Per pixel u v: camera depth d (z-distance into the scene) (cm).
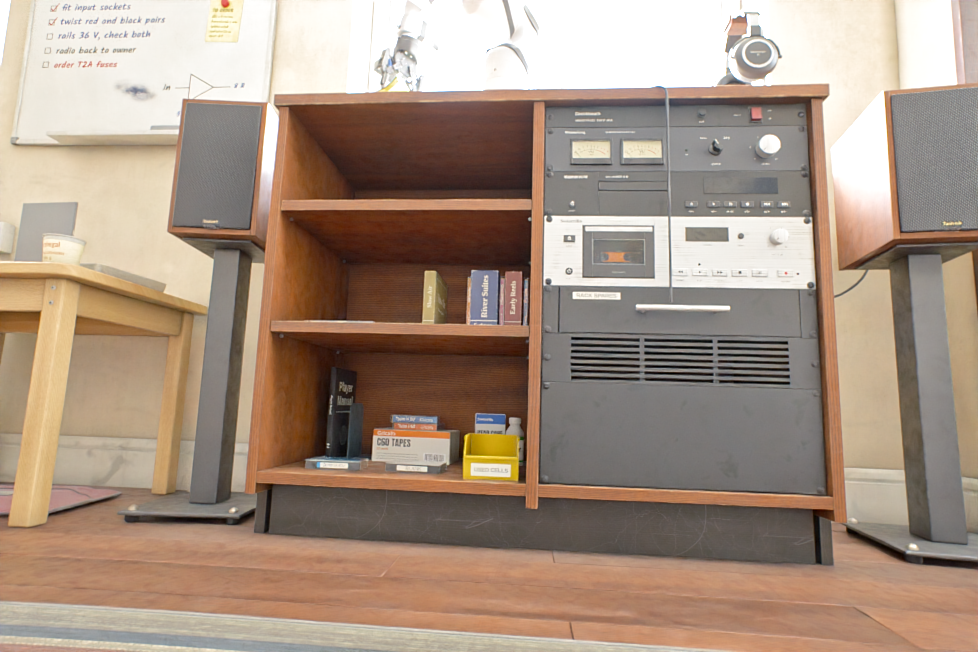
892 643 63.1
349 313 149.3
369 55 184.5
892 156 109.1
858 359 139.8
